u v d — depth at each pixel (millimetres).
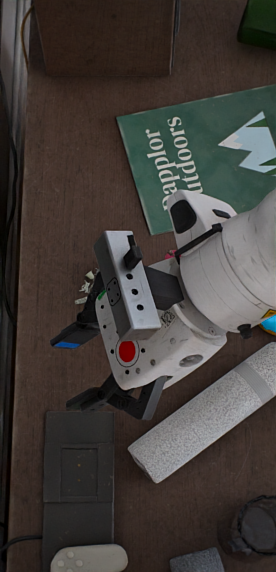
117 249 714
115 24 1275
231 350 1274
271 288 701
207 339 760
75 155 1370
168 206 772
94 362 1269
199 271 722
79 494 1201
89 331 865
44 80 1410
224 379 1206
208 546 1192
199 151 1366
